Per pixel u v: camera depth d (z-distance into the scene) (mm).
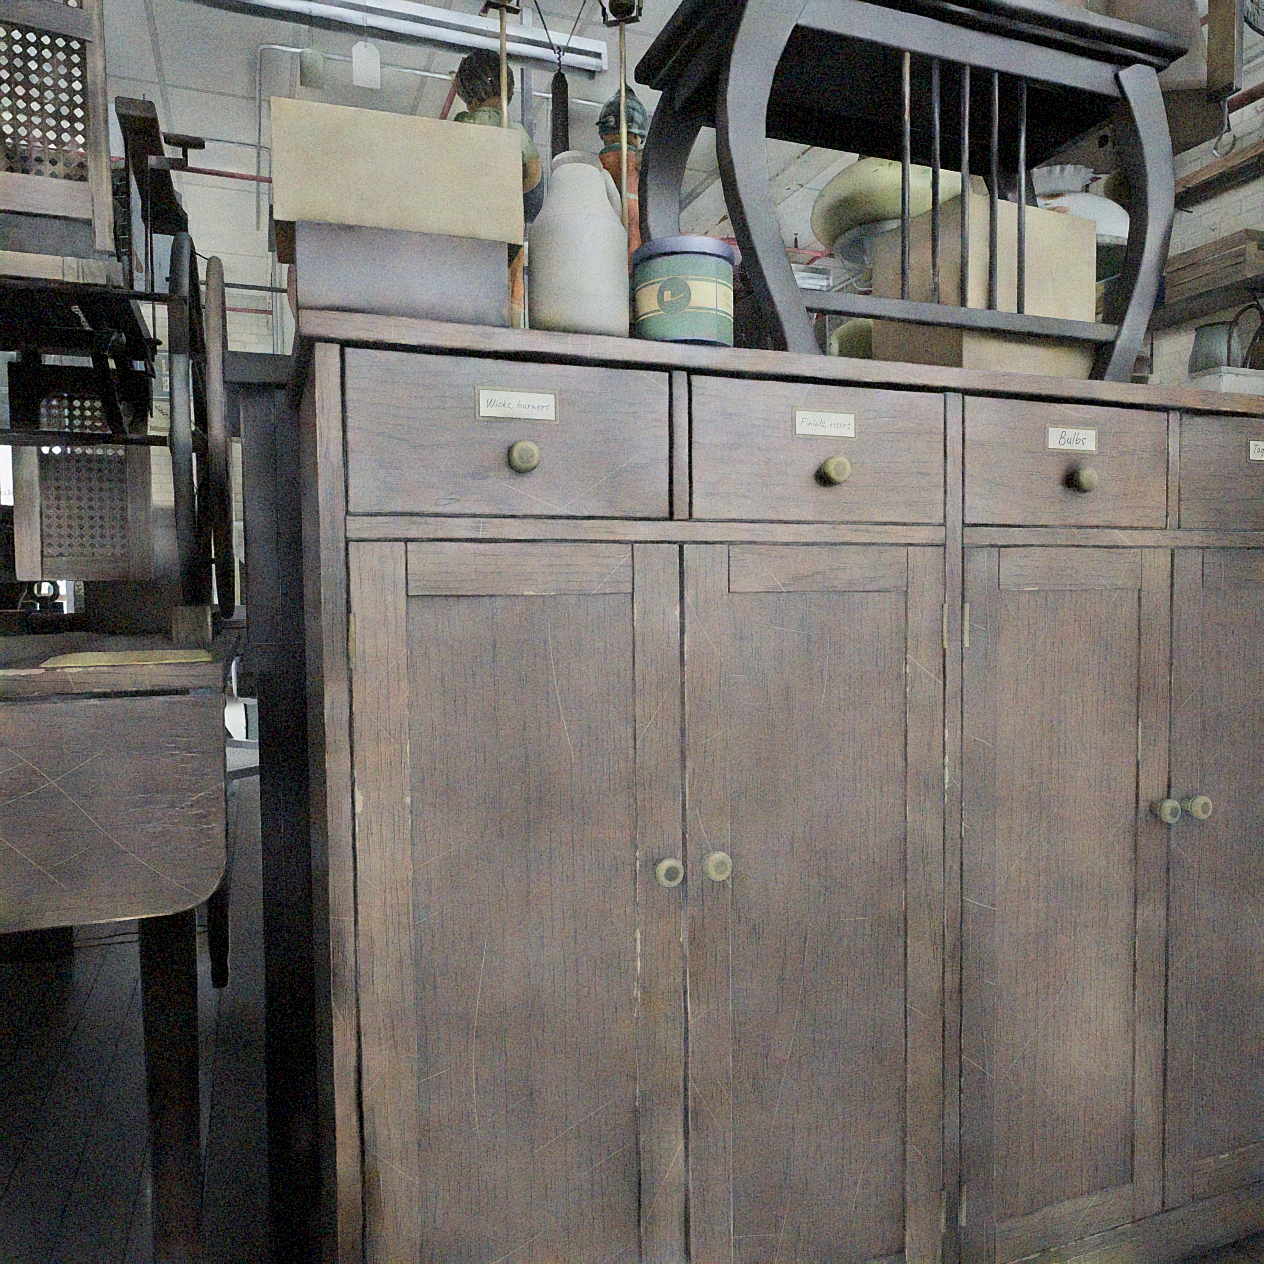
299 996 1088
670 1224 896
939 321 1003
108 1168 1385
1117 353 1082
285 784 1073
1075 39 1034
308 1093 1095
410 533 787
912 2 961
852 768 952
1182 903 1115
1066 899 1058
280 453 1055
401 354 779
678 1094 894
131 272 1266
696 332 851
